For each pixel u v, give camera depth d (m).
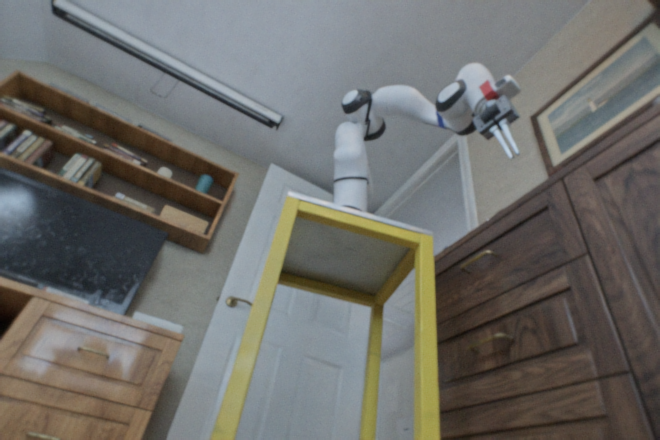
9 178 1.638
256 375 1.785
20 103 1.881
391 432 4.497
